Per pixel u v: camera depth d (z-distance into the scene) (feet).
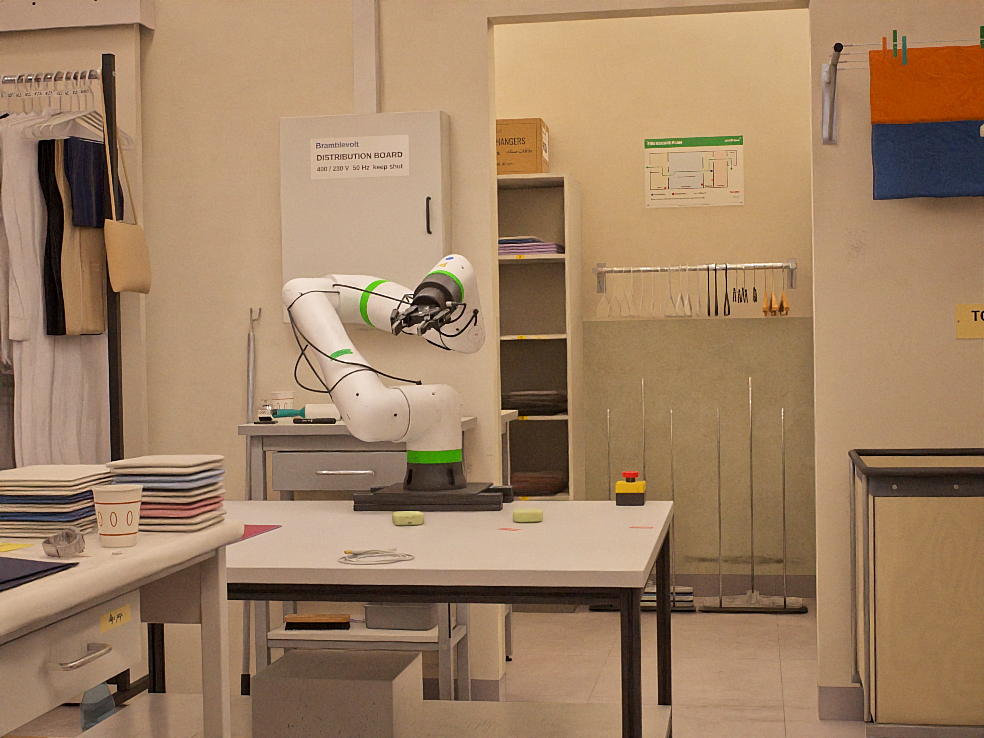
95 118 14.444
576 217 20.866
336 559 9.279
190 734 11.429
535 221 21.489
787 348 20.958
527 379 21.571
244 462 15.332
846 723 14.255
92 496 7.660
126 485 7.202
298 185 14.726
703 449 21.198
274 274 15.223
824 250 14.274
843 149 14.218
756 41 20.917
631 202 21.279
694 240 21.141
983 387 14.055
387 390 11.729
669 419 21.269
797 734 13.903
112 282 13.907
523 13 14.711
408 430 11.717
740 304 21.054
